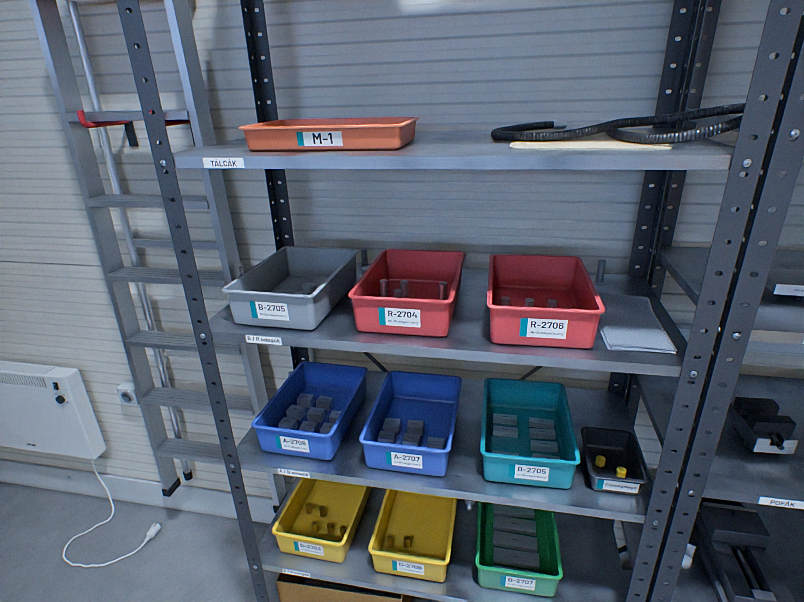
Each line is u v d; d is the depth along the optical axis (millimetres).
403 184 1363
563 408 1229
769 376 1291
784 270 944
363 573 1295
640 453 1169
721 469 992
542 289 1178
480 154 789
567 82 1180
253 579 1360
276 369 1727
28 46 1419
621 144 832
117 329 1801
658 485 962
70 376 1849
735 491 939
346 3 1206
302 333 1012
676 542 1010
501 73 1201
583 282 1043
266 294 994
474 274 1293
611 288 1180
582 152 775
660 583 1065
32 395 1899
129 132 1459
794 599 1084
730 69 1105
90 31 1364
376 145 866
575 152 778
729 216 737
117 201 1401
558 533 1391
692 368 848
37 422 1961
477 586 1252
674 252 1166
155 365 1837
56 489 2269
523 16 1142
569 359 892
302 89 1312
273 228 1367
